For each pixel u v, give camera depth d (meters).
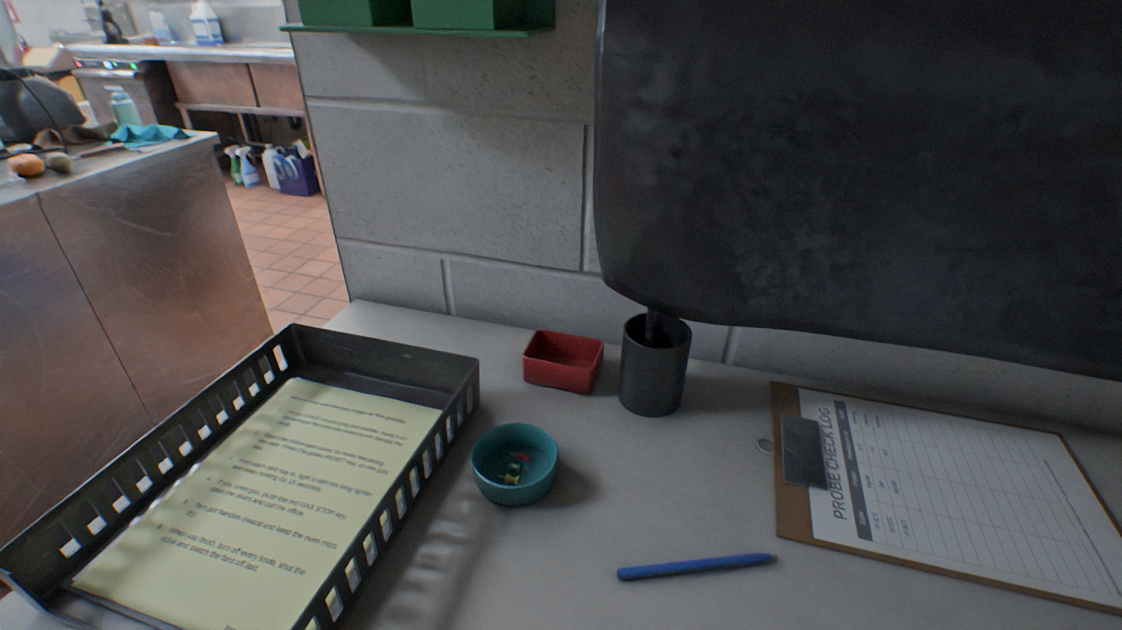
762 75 0.434
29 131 1.582
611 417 0.621
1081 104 0.386
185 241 1.665
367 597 0.441
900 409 0.627
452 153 0.679
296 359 0.682
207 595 0.431
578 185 0.653
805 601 0.439
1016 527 0.492
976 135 0.416
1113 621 0.420
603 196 0.528
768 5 0.418
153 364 1.627
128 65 3.466
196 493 0.517
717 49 0.435
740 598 0.442
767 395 0.654
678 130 0.470
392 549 0.479
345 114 0.695
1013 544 0.477
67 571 0.448
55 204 1.306
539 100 0.613
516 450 0.574
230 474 0.537
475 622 0.425
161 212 1.575
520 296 0.763
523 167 0.661
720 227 0.496
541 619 0.427
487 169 0.677
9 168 1.406
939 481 0.538
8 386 1.271
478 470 0.549
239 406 0.607
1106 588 0.440
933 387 0.652
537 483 0.504
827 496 0.523
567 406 0.636
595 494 0.530
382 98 0.668
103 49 3.503
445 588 0.449
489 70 0.612
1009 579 0.449
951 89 0.405
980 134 0.415
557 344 0.704
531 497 0.513
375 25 0.539
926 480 0.539
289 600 0.429
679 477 0.548
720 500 0.524
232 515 0.496
